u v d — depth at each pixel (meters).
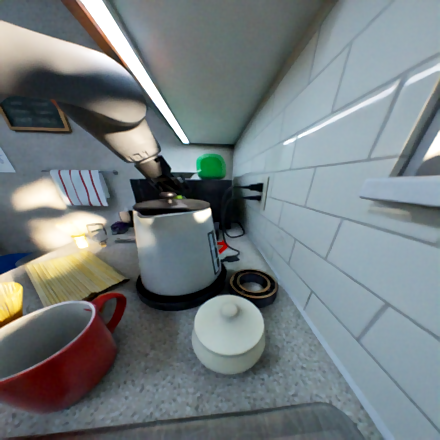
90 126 0.261
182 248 0.218
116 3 0.190
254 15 0.202
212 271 0.268
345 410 0.141
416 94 0.105
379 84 0.128
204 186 0.536
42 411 0.130
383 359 0.130
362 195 0.122
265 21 0.210
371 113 0.135
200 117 0.534
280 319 0.234
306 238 0.233
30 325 0.154
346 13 0.156
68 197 0.947
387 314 0.126
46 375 0.116
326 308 0.195
